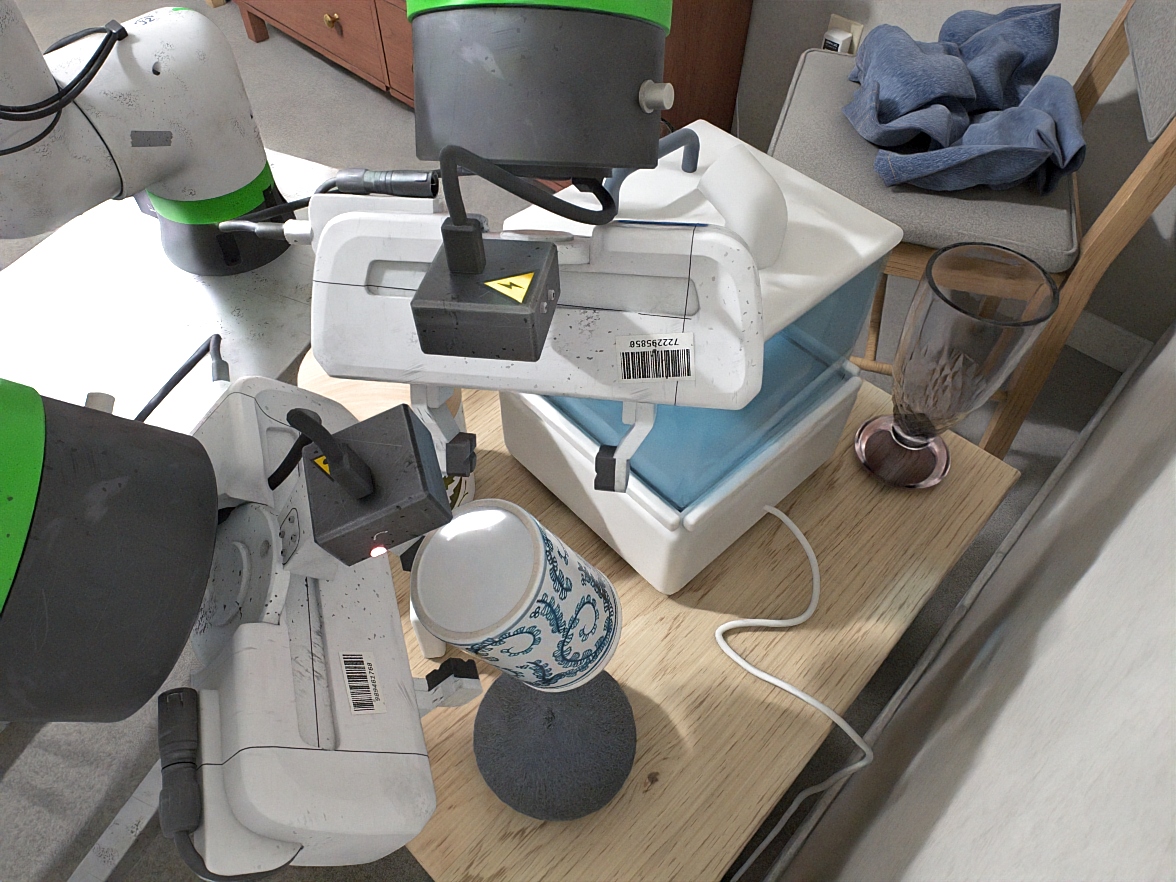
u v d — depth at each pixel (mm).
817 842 773
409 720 302
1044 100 1059
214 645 297
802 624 563
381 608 327
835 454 659
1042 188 1038
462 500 598
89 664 230
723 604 572
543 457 591
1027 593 586
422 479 266
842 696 531
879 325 1300
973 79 1108
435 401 365
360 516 264
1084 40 1277
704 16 1527
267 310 894
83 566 223
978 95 1115
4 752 1055
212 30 804
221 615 295
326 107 2073
